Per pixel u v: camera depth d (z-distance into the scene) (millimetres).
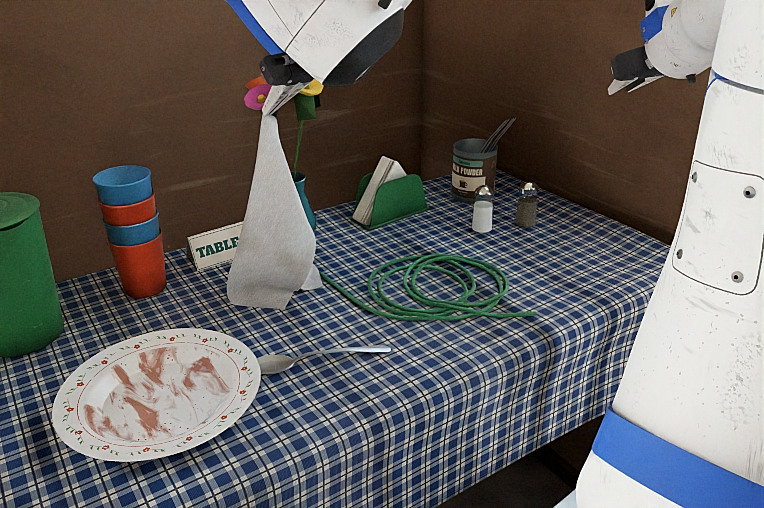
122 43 1267
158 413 778
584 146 1319
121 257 970
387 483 821
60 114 1255
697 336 299
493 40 1451
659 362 312
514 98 1446
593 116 1280
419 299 990
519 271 1071
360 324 943
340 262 1104
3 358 882
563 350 920
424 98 1719
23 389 826
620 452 301
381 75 1629
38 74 1208
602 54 1224
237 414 748
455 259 1093
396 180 1203
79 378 809
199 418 770
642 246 1132
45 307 883
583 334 935
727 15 280
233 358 844
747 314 283
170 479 689
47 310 887
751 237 278
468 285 1034
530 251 1130
